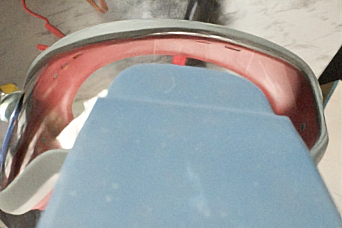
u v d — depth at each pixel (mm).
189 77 58
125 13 317
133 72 57
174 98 51
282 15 272
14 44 365
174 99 51
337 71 1029
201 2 260
